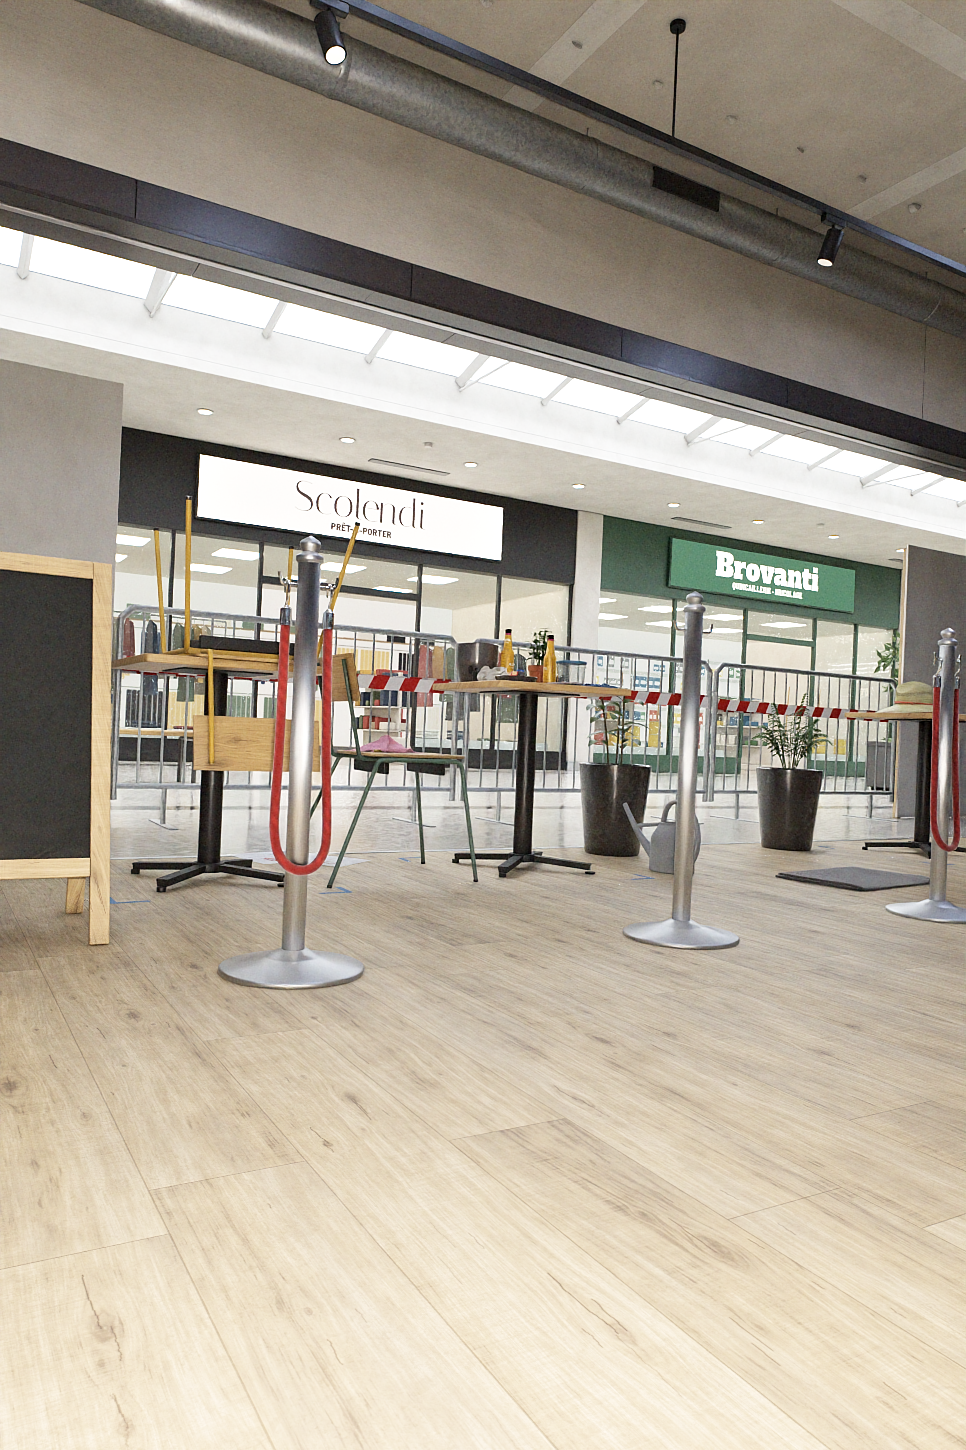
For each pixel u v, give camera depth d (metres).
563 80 4.145
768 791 5.155
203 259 4.029
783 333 5.492
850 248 5.203
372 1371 0.831
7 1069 1.498
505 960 2.361
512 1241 1.054
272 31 3.630
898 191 4.861
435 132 4.083
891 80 4.060
